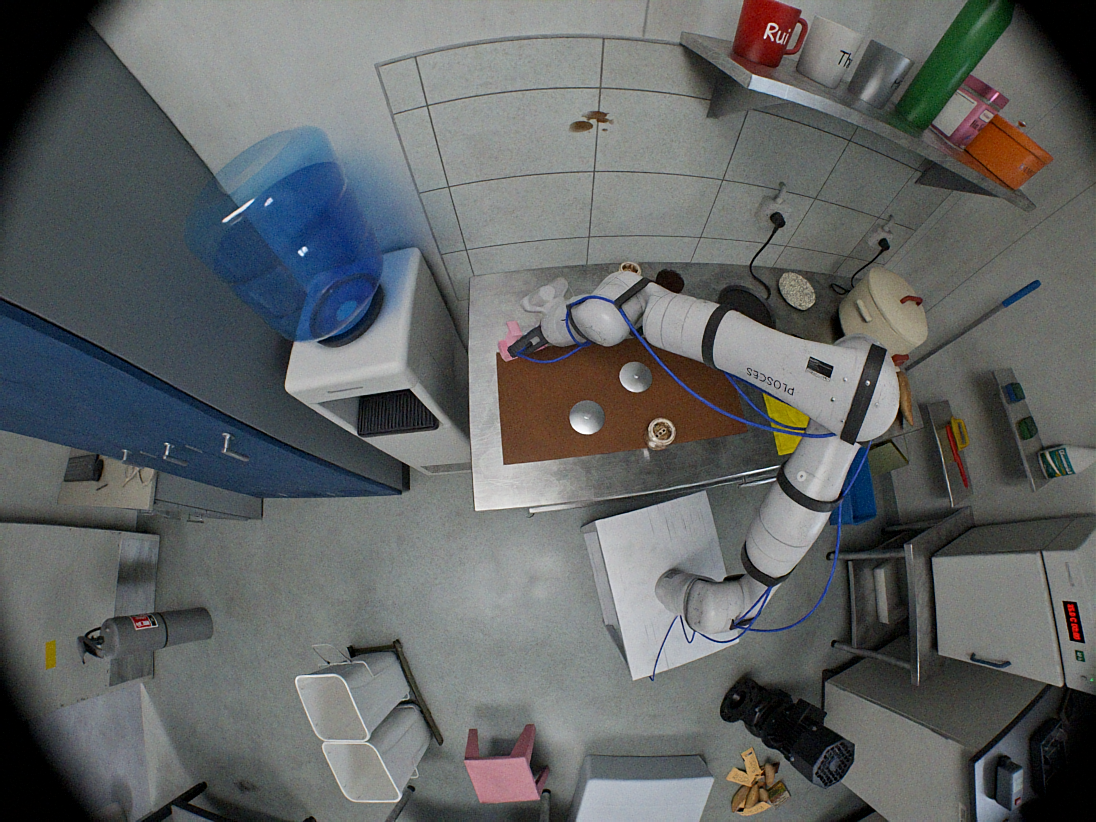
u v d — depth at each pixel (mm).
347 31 255
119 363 247
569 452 734
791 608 1286
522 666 1247
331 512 1454
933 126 294
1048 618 317
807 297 847
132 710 851
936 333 996
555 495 710
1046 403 511
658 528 819
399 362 614
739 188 651
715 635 721
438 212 672
